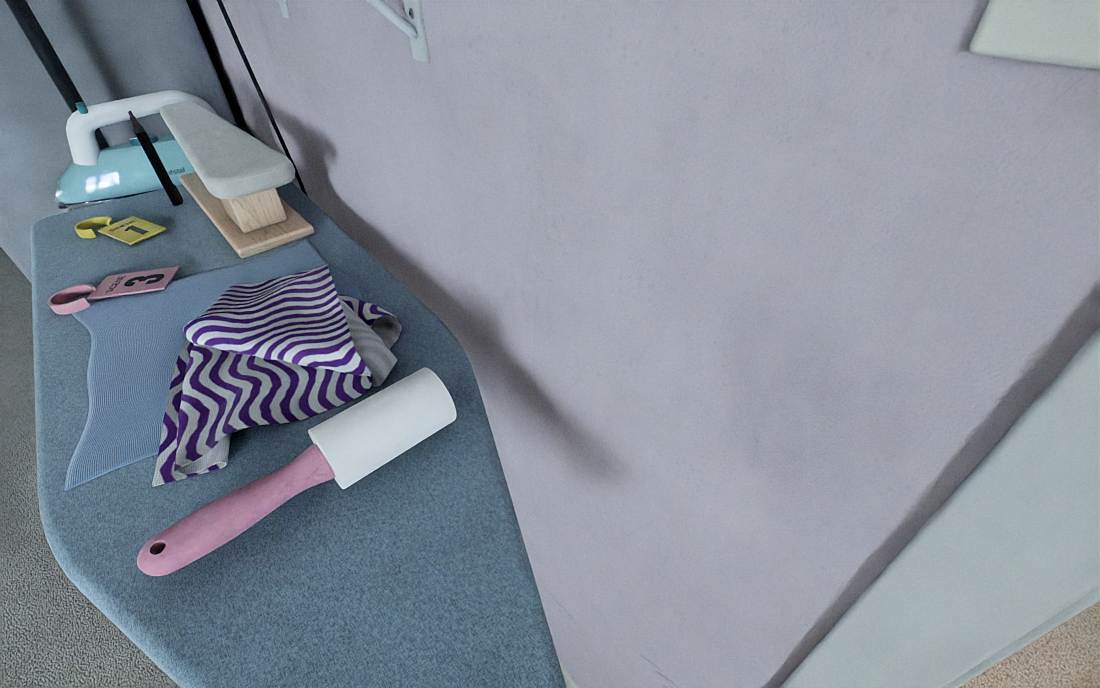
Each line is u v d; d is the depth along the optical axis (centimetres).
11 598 119.4
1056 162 15.8
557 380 49.0
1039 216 16.7
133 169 83.3
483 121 40.0
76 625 114.4
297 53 68.5
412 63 45.0
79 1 88.6
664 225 29.7
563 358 46.2
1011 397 19.5
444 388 40.3
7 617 116.1
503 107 37.2
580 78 30.0
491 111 38.6
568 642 87.9
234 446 42.0
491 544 34.9
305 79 70.5
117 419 44.5
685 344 32.6
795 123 21.5
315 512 37.2
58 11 88.1
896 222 20.0
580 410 47.9
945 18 16.4
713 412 33.3
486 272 51.2
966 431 21.3
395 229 67.4
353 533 35.8
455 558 34.2
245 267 63.7
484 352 61.0
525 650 29.8
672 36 24.2
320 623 31.3
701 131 25.2
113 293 58.3
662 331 33.8
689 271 29.7
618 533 52.8
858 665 30.6
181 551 31.7
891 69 18.1
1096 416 16.6
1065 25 13.9
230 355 49.2
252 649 30.2
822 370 25.5
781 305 25.8
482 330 58.5
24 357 187.0
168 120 76.3
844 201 21.3
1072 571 19.3
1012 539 20.3
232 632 31.0
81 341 53.2
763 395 29.3
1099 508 17.7
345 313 51.7
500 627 30.8
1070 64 14.2
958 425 21.5
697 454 36.5
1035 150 16.1
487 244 48.4
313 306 53.7
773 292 25.8
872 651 29.1
